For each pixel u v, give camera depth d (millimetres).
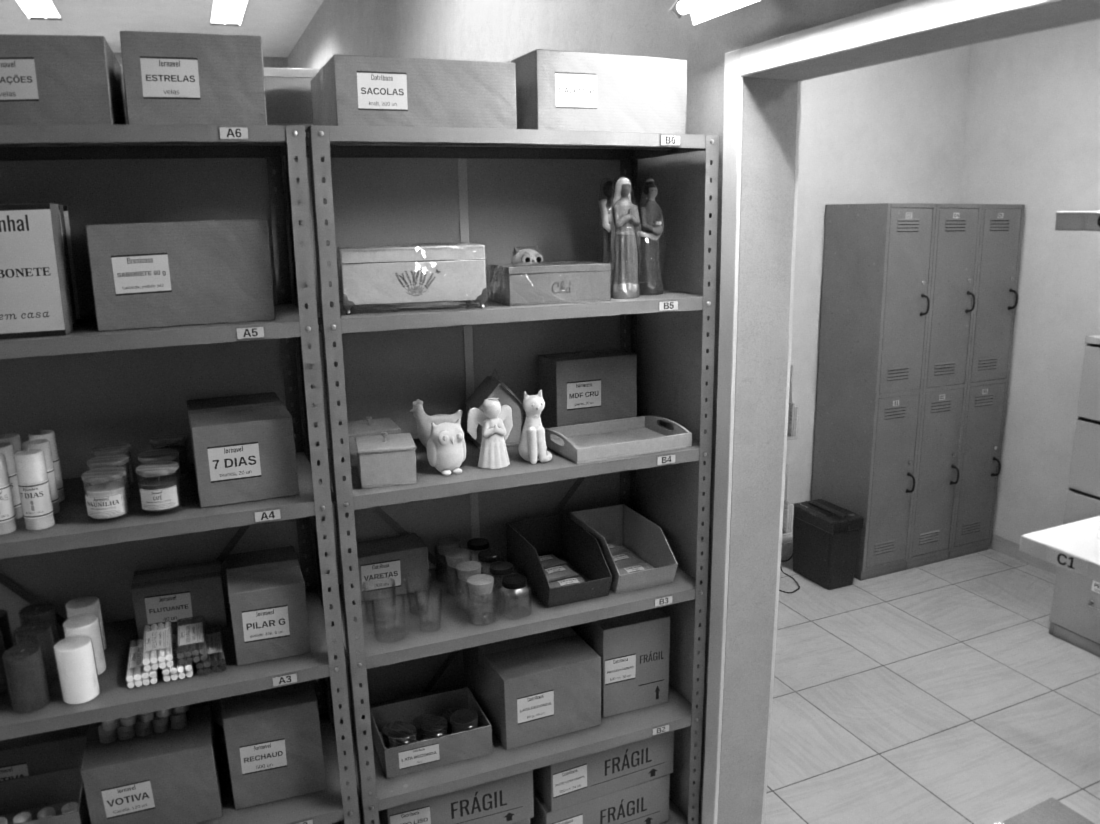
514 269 1870
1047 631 3667
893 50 1557
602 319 2408
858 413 4146
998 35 1410
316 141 1611
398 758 2028
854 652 3552
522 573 2232
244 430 1725
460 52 3609
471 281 1821
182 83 1543
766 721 2288
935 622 3791
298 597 1849
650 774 2337
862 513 4189
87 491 1633
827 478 4405
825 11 1609
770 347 2040
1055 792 2621
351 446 1973
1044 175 4087
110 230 1556
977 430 4357
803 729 3021
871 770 2778
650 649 2279
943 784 2690
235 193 1968
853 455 4209
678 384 2261
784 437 2112
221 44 1556
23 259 1491
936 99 4366
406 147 2086
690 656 2347
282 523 2168
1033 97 4089
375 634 1969
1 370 1848
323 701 2295
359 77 1660
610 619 2270
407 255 1777
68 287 1612
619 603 2110
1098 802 2562
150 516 1675
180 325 1638
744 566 2145
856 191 4277
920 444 4211
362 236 2103
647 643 2271
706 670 2275
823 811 2590
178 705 1725
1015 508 4450
